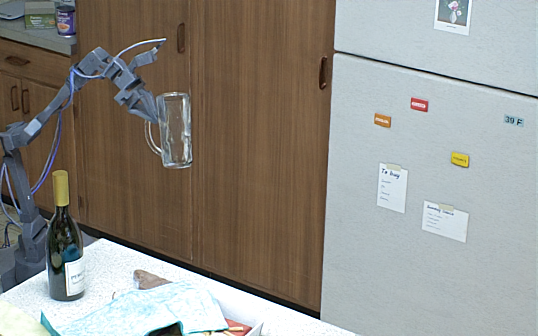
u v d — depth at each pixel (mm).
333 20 3607
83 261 2566
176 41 3978
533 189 3175
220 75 3962
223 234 4220
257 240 4130
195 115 4110
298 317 2535
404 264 3529
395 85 3323
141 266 2733
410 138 3356
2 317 2444
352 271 3661
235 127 4004
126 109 4292
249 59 3861
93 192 4566
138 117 4269
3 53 4595
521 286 3308
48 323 2387
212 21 3899
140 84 2704
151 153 4295
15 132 2768
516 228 3250
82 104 4441
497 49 3092
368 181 3500
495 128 3179
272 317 2532
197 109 4094
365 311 3687
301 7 3662
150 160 4311
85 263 2740
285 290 4134
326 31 3638
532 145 3130
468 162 3263
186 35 3990
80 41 4326
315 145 3823
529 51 3039
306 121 3810
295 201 3960
